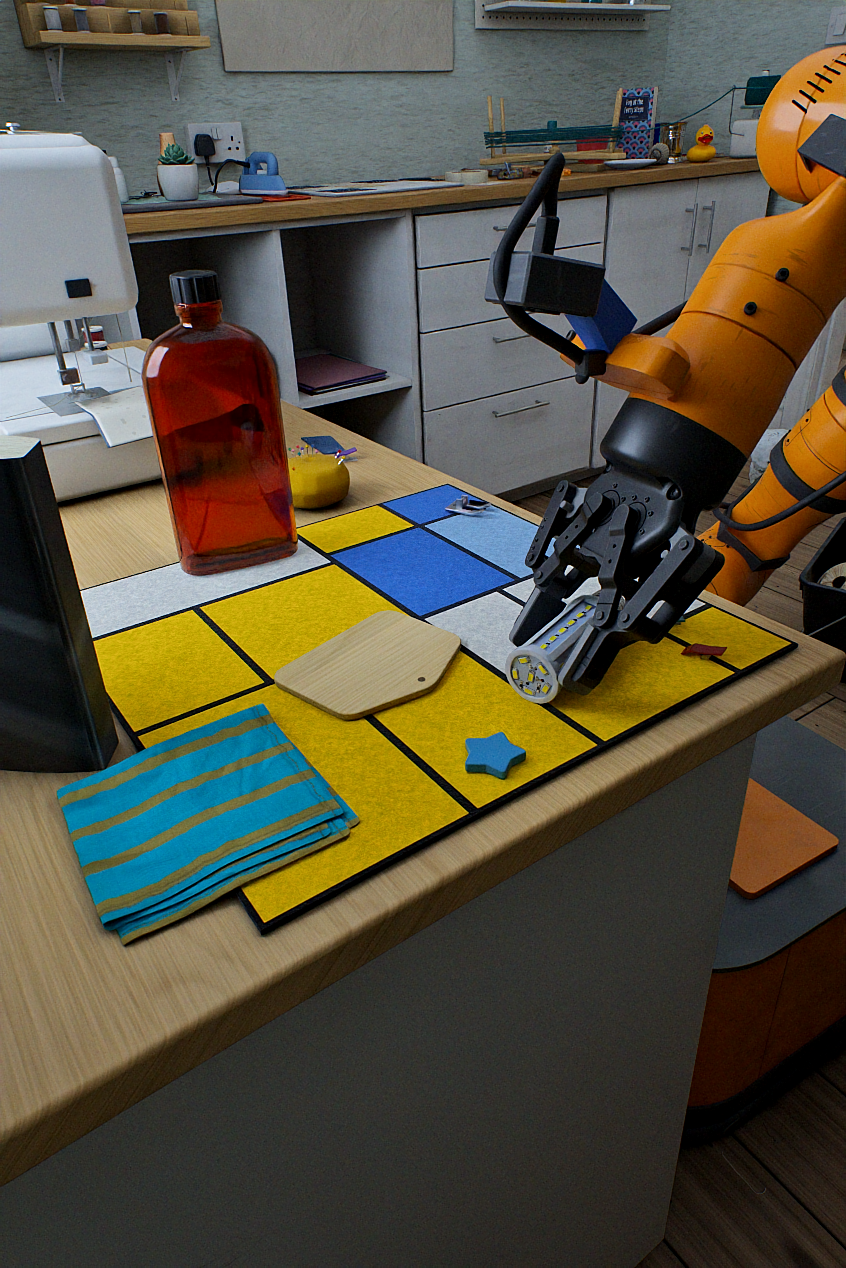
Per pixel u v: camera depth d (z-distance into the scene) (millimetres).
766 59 2710
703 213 2621
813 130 437
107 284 755
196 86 2185
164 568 675
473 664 538
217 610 612
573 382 2591
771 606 2081
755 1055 970
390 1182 511
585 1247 754
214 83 2206
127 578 662
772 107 453
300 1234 475
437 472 852
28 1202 346
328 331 2534
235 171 2315
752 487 920
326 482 759
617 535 468
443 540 702
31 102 2006
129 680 537
